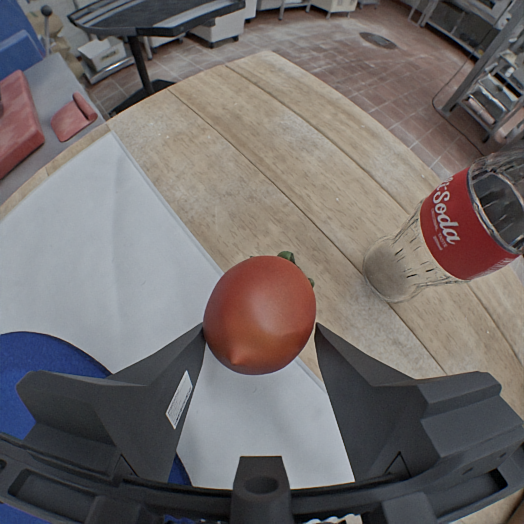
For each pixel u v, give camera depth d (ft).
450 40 8.725
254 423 0.461
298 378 0.500
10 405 0.344
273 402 0.479
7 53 1.117
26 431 0.334
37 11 2.628
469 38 7.643
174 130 0.675
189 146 0.659
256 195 0.626
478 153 5.251
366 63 5.916
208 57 5.259
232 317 0.313
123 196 0.589
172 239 0.567
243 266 0.373
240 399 0.475
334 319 0.549
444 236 0.302
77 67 3.905
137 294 0.519
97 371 0.410
